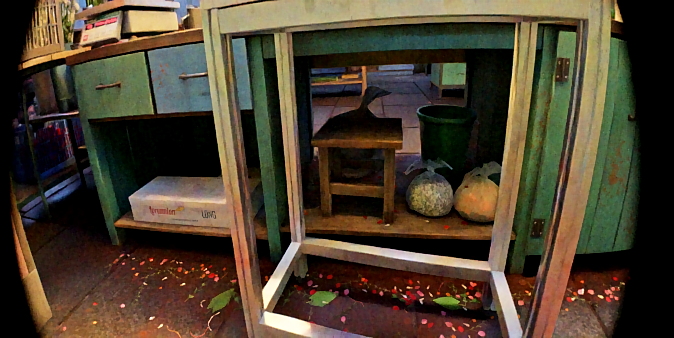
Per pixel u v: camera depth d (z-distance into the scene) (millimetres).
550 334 473
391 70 5889
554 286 455
